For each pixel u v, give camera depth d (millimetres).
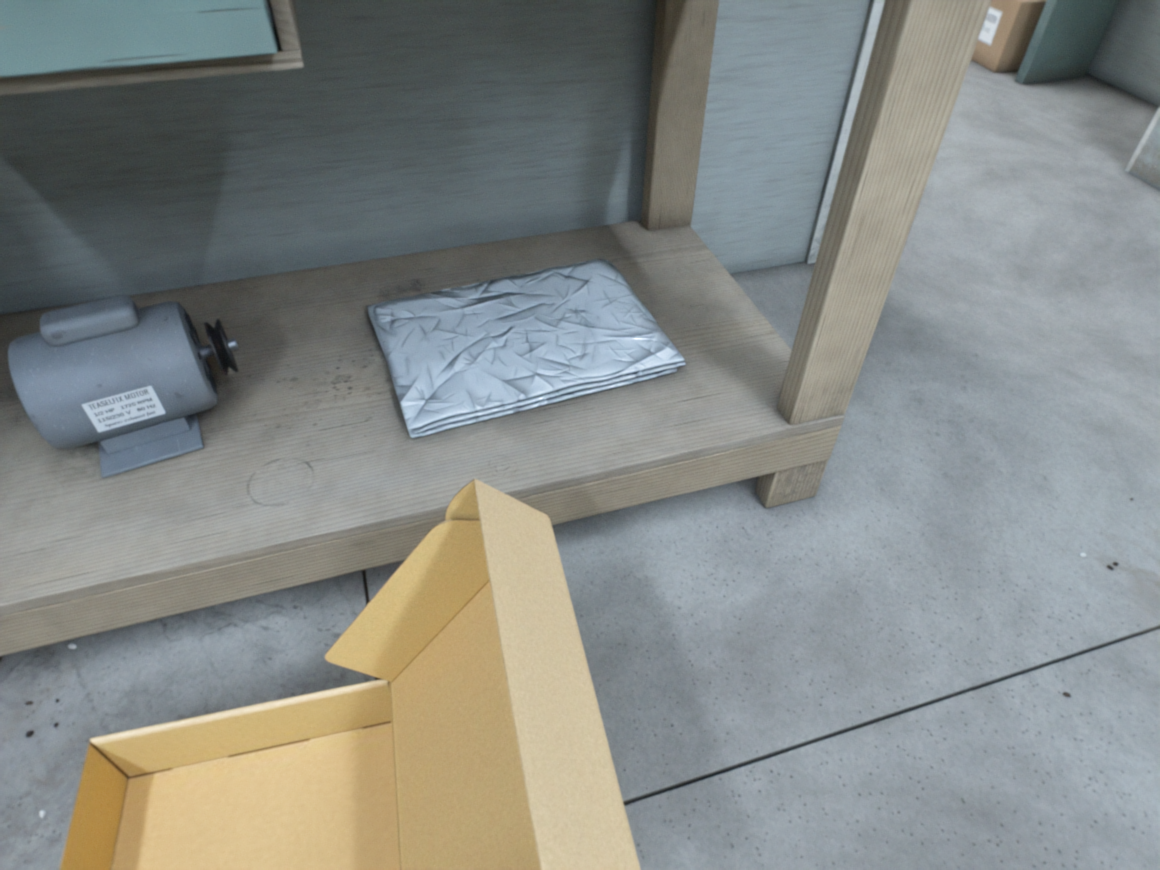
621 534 1101
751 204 1491
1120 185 1916
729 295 1230
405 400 1000
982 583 1047
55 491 913
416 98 1163
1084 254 1674
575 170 1326
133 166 1108
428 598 732
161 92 1054
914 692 931
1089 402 1321
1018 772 863
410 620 751
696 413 1027
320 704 829
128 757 814
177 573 847
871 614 1010
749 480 1180
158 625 985
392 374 1060
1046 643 982
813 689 932
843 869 790
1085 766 869
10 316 1165
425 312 1138
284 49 513
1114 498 1162
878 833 815
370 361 1097
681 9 1121
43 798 830
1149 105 2299
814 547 1088
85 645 963
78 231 1147
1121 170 1977
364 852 793
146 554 849
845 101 1393
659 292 1233
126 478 930
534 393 1010
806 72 1331
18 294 1184
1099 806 838
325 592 1024
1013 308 1522
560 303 1160
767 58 1291
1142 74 2316
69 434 881
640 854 797
